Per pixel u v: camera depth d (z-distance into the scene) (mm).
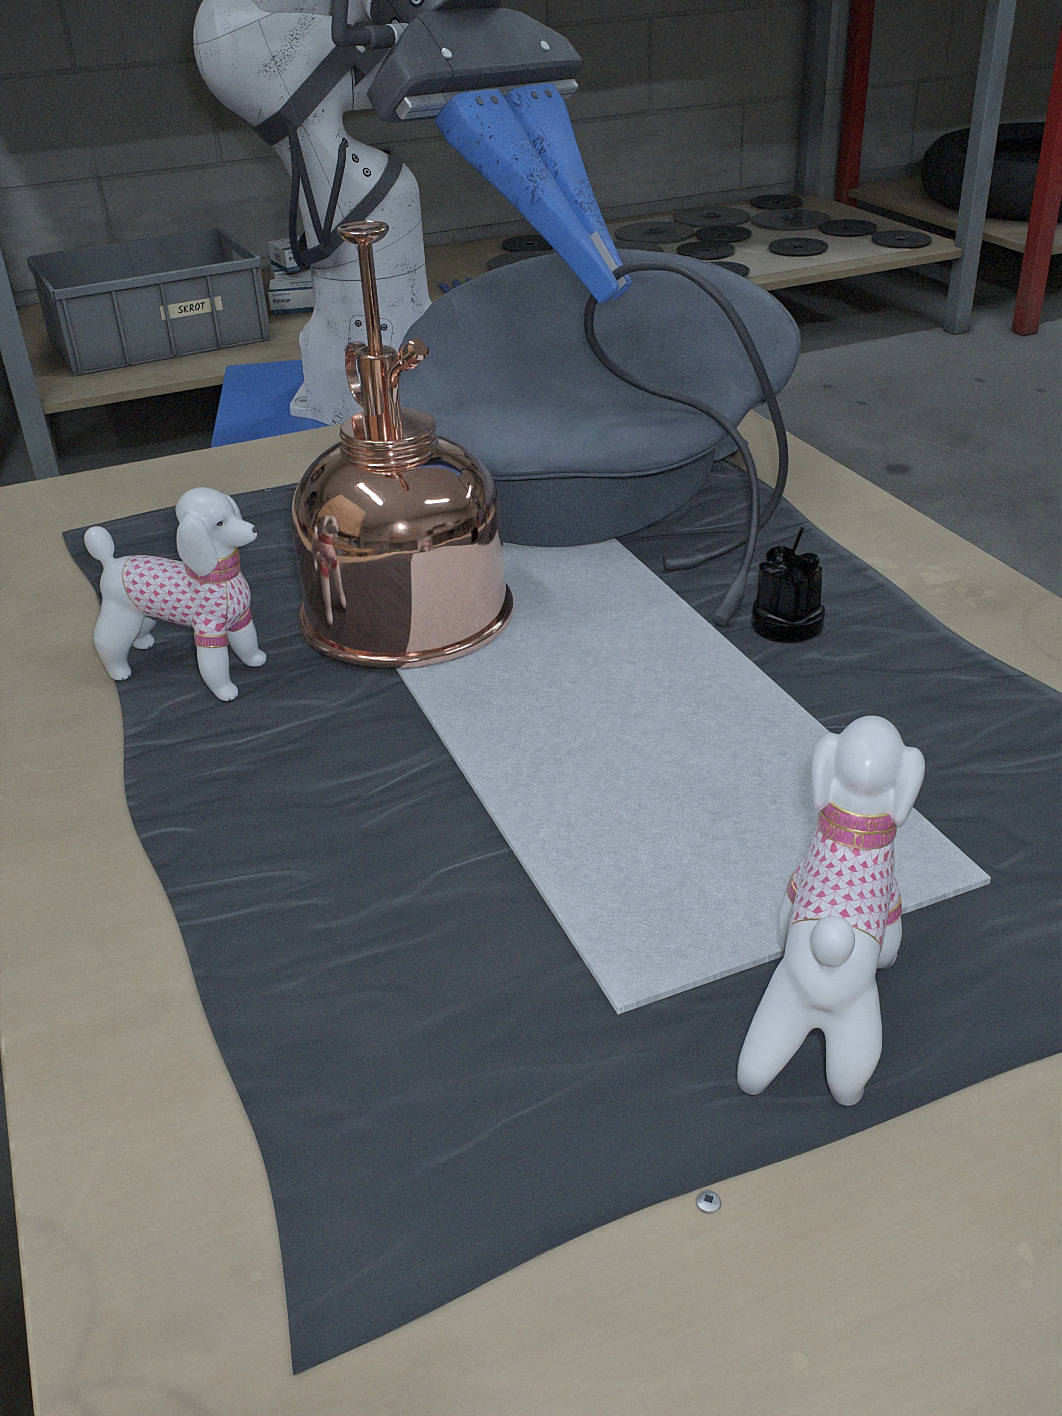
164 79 2568
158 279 2247
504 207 2963
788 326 789
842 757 419
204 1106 438
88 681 673
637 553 767
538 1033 458
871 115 3208
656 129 3011
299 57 1088
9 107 2490
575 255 659
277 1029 462
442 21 634
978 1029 450
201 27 1087
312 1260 387
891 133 3254
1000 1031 449
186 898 525
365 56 1096
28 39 2447
